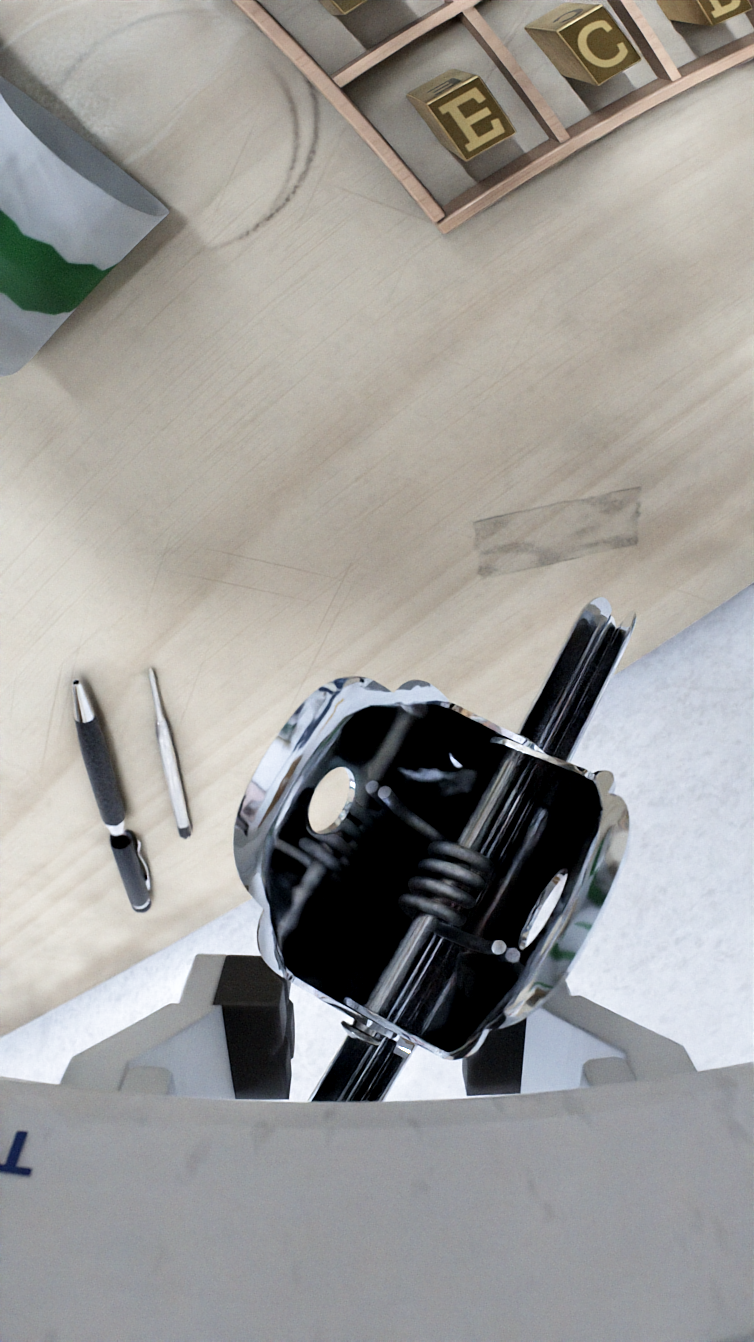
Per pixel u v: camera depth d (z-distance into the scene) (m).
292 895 0.110
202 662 0.285
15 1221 0.055
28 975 0.427
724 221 0.199
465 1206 0.062
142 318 0.196
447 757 0.135
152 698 0.292
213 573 0.259
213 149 0.167
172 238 0.182
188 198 0.175
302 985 0.114
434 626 0.293
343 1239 0.058
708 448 0.257
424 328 0.214
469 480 0.252
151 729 0.303
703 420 0.249
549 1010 0.107
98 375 0.204
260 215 0.182
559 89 0.164
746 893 0.266
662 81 0.159
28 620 0.257
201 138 0.164
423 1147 0.070
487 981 0.108
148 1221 0.058
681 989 0.264
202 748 0.316
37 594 0.251
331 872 0.117
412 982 0.150
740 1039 0.241
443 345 0.218
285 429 0.229
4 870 0.351
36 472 0.220
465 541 0.269
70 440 0.216
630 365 0.231
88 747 0.289
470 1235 0.058
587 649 0.173
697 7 0.132
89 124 0.154
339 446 0.236
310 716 0.107
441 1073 0.305
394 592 0.279
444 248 0.197
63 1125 0.069
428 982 0.156
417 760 0.128
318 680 0.301
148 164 0.166
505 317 0.215
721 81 0.167
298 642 0.287
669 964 0.272
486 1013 0.098
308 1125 0.073
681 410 0.245
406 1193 0.064
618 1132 0.070
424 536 0.265
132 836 0.348
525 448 0.247
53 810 0.327
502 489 0.257
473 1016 0.103
